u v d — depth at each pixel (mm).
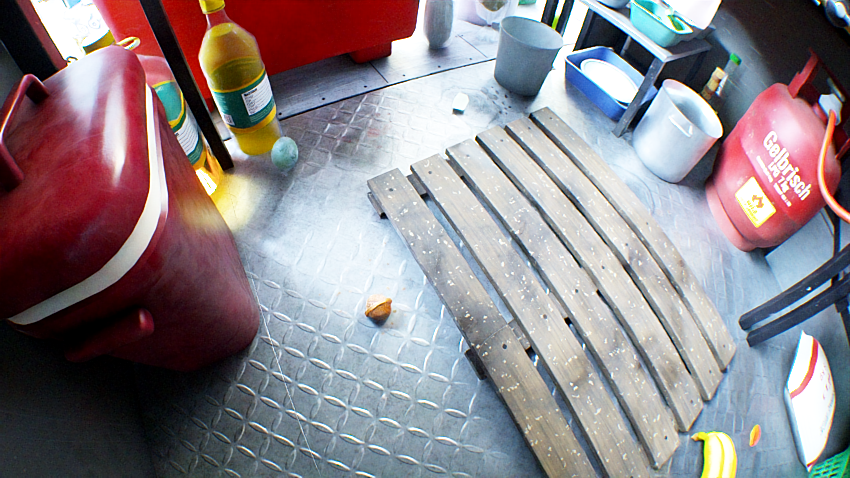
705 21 258
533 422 318
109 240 168
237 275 416
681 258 395
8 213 152
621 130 582
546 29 631
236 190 603
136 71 257
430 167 555
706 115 439
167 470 339
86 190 159
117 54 257
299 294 482
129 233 181
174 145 339
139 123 222
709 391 258
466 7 864
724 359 274
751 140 314
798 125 185
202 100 496
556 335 376
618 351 343
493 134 588
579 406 316
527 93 683
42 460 179
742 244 382
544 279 434
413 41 847
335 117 689
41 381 236
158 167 245
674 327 337
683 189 503
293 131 676
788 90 210
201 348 353
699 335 315
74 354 197
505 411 356
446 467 327
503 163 548
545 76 643
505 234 503
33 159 179
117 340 205
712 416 248
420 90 720
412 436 356
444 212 509
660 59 416
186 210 287
